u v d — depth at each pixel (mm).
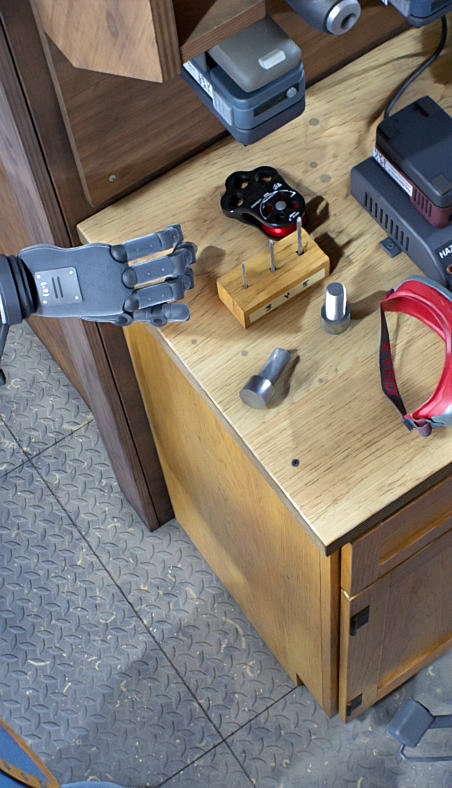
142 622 2167
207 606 2172
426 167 1309
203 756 2061
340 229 1416
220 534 1912
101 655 2146
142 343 1605
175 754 2066
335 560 1377
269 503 1475
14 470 2309
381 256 1397
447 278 1345
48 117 1289
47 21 1145
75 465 2306
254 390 1298
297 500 1275
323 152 1465
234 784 2039
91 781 1940
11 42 1186
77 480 2292
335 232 1415
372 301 1372
